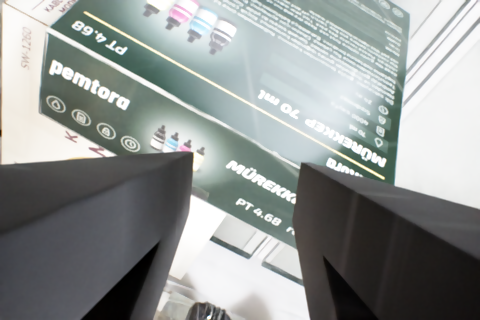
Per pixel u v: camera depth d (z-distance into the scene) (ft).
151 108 0.614
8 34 1.097
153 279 0.190
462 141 1.226
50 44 0.589
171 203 0.205
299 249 0.232
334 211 0.184
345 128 0.691
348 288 0.183
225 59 0.673
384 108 0.759
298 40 0.773
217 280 1.869
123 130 0.660
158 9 0.677
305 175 0.232
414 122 1.229
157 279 0.197
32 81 1.182
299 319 1.901
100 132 0.677
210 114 0.599
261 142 0.607
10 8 1.042
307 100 0.693
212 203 0.714
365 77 0.788
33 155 1.402
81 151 1.321
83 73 0.606
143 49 0.618
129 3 0.659
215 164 0.653
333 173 0.208
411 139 1.268
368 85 0.778
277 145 0.615
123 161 0.179
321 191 0.203
